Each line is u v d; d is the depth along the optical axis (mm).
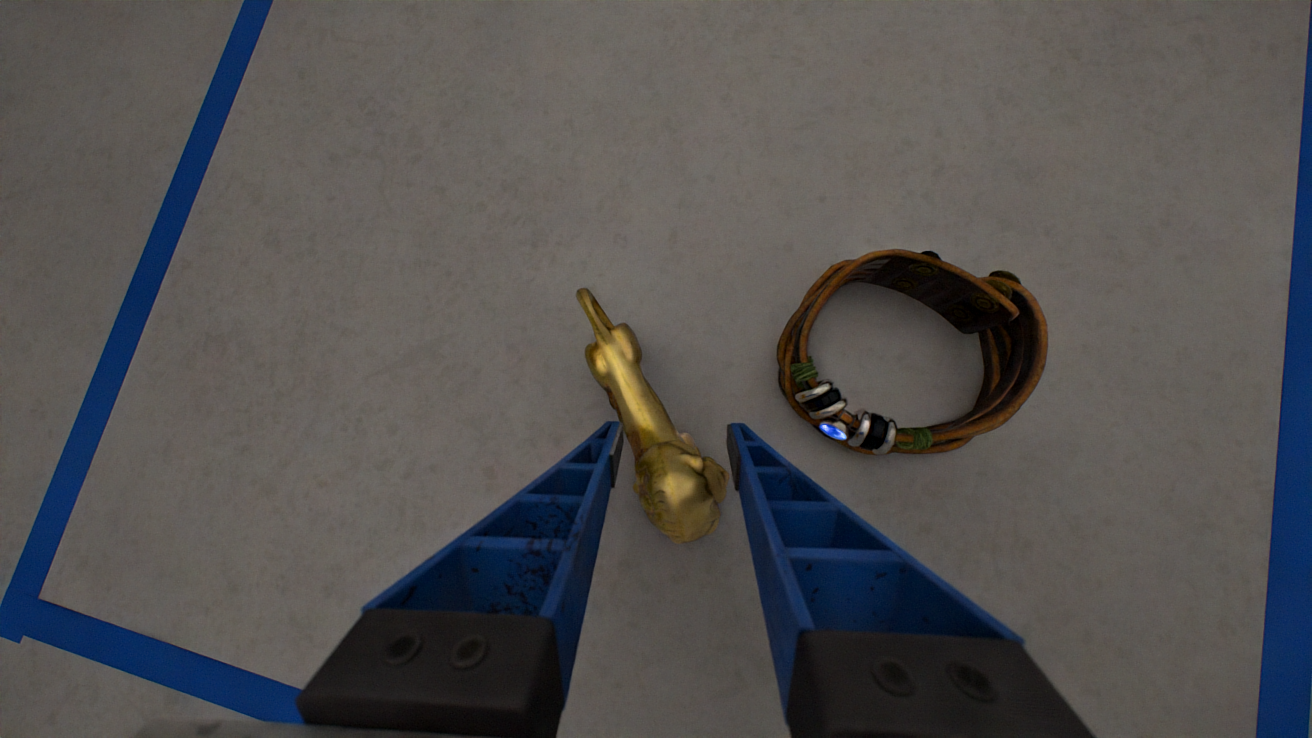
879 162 168
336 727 53
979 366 156
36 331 186
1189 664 139
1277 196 156
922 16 175
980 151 166
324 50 193
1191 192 158
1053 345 155
